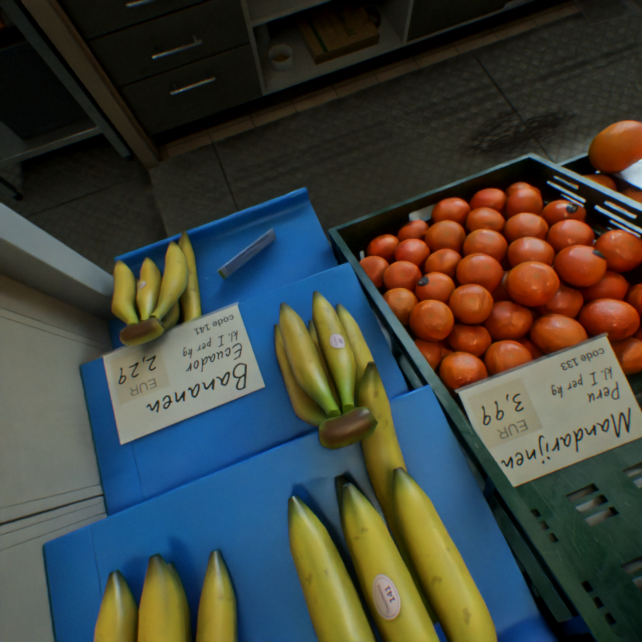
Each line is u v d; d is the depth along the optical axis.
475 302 0.491
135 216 1.517
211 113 1.501
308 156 1.557
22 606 0.314
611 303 0.478
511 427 0.445
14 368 0.403
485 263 0.520
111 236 1.494
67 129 1.418
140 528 0.352
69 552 0.349
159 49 1.216
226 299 0.633
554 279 0.483
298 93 1.641
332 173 1.524
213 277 0.647
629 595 0.354
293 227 0.668
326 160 1.545
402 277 0.564
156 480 0.462
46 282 0.484
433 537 0.259
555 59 1.637
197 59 1.290
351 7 1.588
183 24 1.177
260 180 1.534
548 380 0.452
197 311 0.602
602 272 0.488
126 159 1.608
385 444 0.335
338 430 0.311
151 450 0.474
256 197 1.510
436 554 0.251
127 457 0.473
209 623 0.294
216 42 1.263
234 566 0.338
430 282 0.535
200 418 0.482
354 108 1.620
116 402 0.493
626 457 0.433
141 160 1.532
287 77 1.541
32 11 0.982
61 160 1.628
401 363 0.496
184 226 1.489
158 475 0.464
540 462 0.440
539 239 0.537
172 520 0.352
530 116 1.552
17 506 0.345
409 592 0.240
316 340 0.475
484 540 0.332
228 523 0.349
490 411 0.448
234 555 0.340
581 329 0.467
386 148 1.546
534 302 0.489
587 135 1.507
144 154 1.510
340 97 1.643
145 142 1.478
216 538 0.345
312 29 1.561
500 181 0.668
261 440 0.470
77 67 1.139
